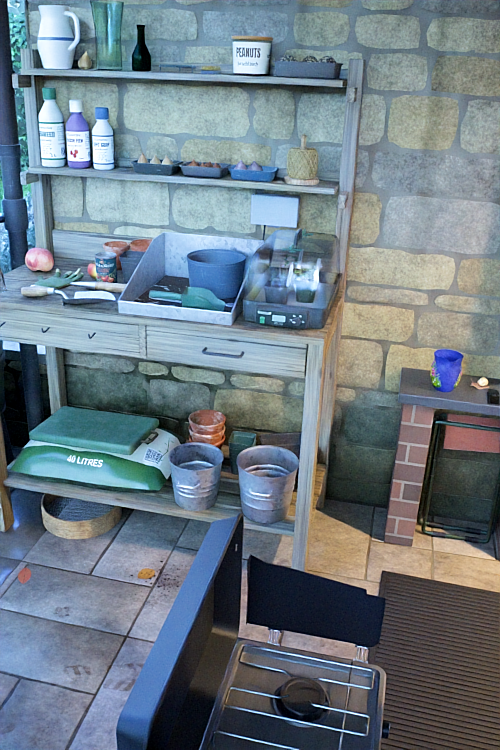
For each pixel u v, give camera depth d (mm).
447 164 2185
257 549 2464
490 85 2067
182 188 2415
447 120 2134
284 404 2650
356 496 2742
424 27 2054
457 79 2080
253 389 2666
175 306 2108
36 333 2133
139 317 2021
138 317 2021
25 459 2422
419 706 1866
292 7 2115
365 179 2268
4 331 2157
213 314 1983
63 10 2150
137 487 2357
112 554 2409
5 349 2839
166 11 2195
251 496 2231
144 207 2469
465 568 2404
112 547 2444
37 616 2130
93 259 2557
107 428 2472
